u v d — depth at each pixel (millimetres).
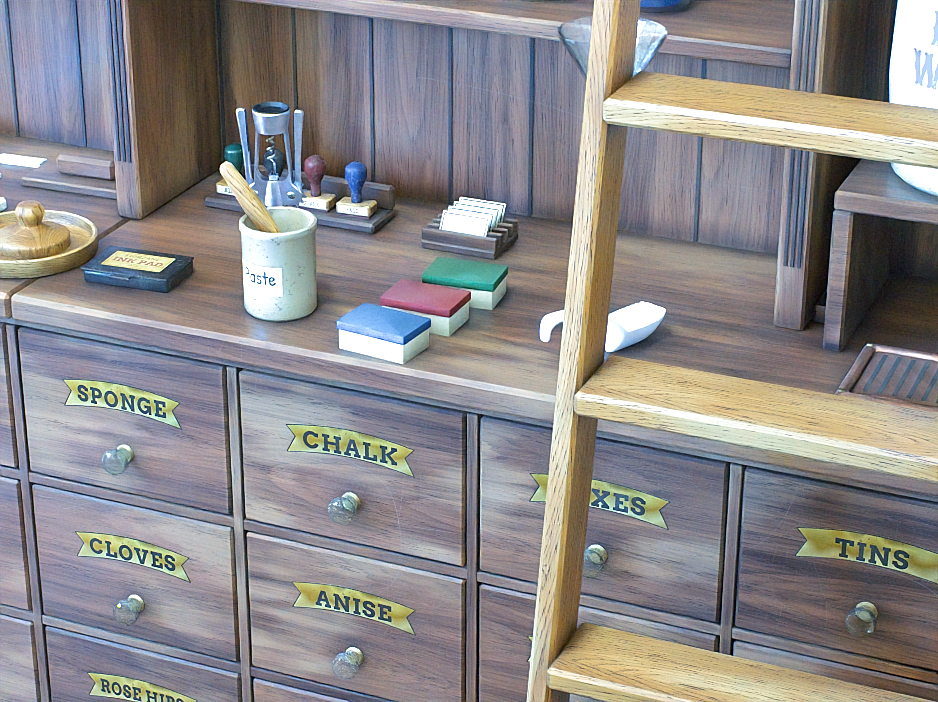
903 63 2052
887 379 2050
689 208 2409
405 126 2512
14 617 2505
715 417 1794
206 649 2400
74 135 2706
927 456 1732
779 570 2067
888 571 2021
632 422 1823
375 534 2244
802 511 2032
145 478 2339
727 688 1868
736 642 2121
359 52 2498
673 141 2385
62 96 2690
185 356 2258
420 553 2230
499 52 2427
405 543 2233
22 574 2468
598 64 1789
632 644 1931
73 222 2436
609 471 2100
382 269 2346
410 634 2277
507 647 2233
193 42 2518
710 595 2109
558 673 1893
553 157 2451
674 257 2380
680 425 1805
